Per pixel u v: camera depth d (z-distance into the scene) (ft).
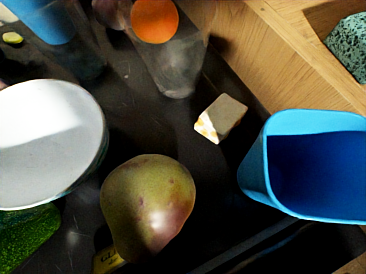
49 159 0.624
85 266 0.546
